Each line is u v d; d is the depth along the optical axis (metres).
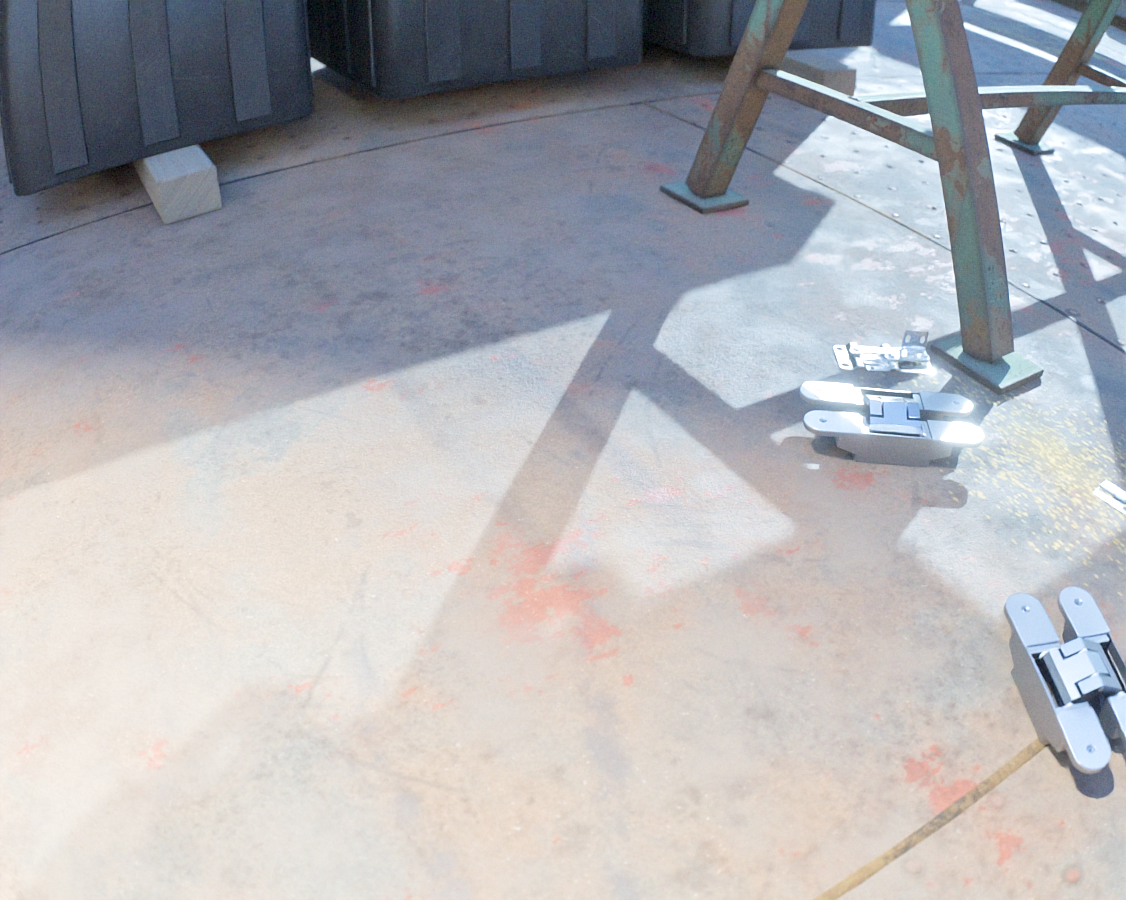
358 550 0.707
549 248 1.138
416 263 1.106
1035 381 0.910
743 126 1.153
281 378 0.902
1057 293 1.081
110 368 0.923
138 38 1.159
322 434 0.827
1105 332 1.005
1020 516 0.739
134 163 1.428
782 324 0.991
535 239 1.160
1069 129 1.744
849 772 0.546
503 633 0.642
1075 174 1.486
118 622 0.637
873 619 0.650
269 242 1.167
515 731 0.575
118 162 1.256
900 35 2.399
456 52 1.446
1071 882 0.461
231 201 1.294
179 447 0.811
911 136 0.905
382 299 1.033
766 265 1.107
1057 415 0.860
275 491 0.763
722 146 1.172
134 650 0.616
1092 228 1.277
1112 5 1.259
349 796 0.532
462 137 1.496
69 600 0.652
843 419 0.796
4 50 1.044
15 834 0.474
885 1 2.945
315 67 1.964
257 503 0.750
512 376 0.905
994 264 0.883
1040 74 2.198
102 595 0.658
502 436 0.826
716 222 1.210
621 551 0.709
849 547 0.712
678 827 0.518
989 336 0.896
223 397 0.876
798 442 0.821
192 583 0.673
